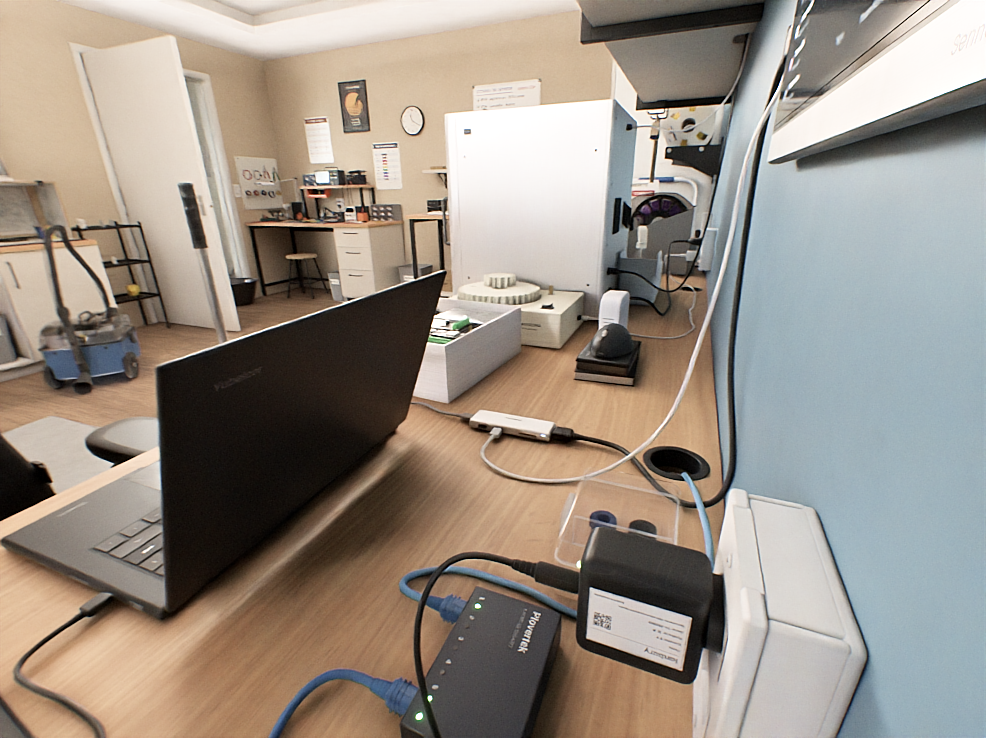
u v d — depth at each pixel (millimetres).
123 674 300
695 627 182
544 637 291
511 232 1070
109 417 2393
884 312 158
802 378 247
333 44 4360
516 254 1083
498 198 1054
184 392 248
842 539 167
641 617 189
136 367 2930
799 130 244
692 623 181
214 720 273
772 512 194
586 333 996
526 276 1092
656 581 184
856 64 161
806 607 150
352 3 3798
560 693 284
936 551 111
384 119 4550
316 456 417
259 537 390
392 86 4405
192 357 244
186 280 3863
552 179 994
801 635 141
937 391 120
